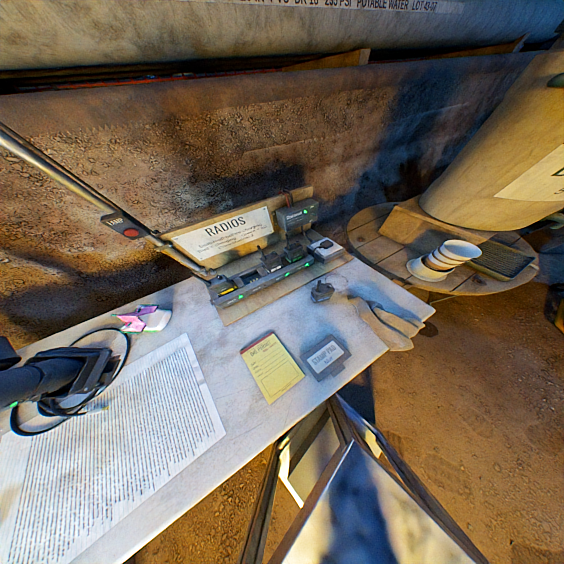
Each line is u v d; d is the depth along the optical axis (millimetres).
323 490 307
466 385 833
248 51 834
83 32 578
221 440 325
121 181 717
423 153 1713
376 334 434
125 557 250
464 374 863
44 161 226
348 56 1094
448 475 653
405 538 268
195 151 771
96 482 301
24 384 193
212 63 992
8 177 563
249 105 753
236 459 307
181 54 743
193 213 973
